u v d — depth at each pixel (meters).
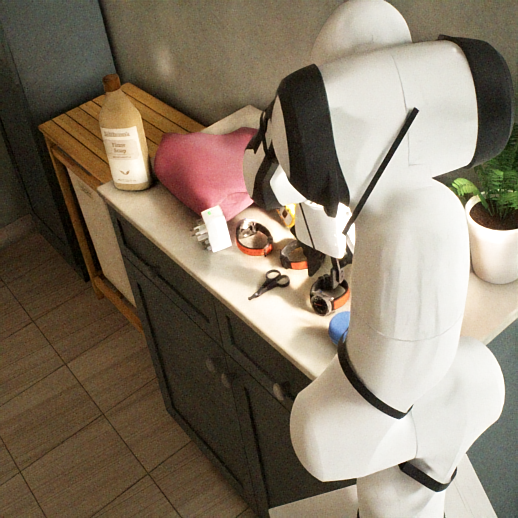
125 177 1.742
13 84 2.515
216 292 1.434
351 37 0.682
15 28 2.425
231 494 2.104
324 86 0.607
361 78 0.605
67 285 2.982
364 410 0.743
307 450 0.789
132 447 2.294
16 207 3.242
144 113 2.414
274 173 0.950
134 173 1.730
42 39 2.496
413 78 0.603
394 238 0.600
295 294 1.385
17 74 2.497
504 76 0.610
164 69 2.394
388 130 0.601
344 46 0.684
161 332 1.947
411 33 1.418
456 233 0.601
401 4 1.407
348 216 1.193
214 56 2.087
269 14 1.779
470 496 1.120
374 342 0.679
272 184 0.991
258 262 1.477
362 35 0.680
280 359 1.345
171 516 2.081
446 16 1.329
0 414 2.496
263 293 1.403
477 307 1.281
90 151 2.276
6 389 2.582
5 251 3.246
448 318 0.646
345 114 0.600
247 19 1.867
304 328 1.312
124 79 2.712
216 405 1.822
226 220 1.582
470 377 0.795
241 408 1.647
